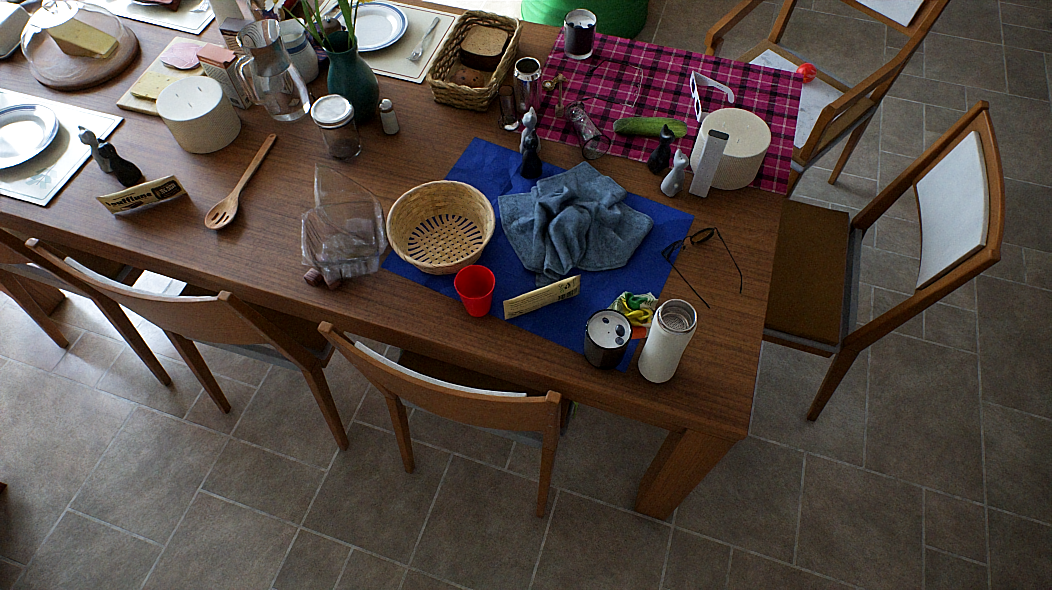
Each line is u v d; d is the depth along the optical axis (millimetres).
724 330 1196
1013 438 1853
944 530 1722
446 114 1507
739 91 1535
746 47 2780
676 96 1528
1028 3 2918
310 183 1399
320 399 1609
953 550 1695
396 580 1672
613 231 1296
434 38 1647
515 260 1284
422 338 1196
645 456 1837
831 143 1873
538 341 1188
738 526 1733
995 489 1777
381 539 1726
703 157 1272
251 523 1752
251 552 1713
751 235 1311
